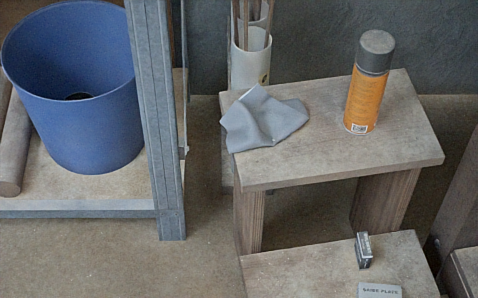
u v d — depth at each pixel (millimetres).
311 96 1219
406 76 1249
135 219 1608
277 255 1300
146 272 1532
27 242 1571
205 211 1622
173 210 1478
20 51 1429
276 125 1165
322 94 1222
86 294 1501
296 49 1700
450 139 1750
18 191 1470
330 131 1176
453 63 1744
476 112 1801
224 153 1671
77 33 1499
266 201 1640
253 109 1175
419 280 1274
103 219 1607
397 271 1284
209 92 1817
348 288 1264
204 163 1700
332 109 1203
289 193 1653
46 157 1551
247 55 1313
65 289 1507
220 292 1507
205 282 1520
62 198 1490
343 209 1629
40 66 1500
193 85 1796
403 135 1173
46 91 1545
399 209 1286
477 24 1644
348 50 1705
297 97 1218
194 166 1695
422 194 1656
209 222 1606
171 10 1598
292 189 1660
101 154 1459
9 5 1546
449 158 1717
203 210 1624
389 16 1621
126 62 1530
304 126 1181
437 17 1625
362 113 1128
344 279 1274
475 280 1299
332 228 1600
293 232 1593
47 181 1514
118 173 1528
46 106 1319
